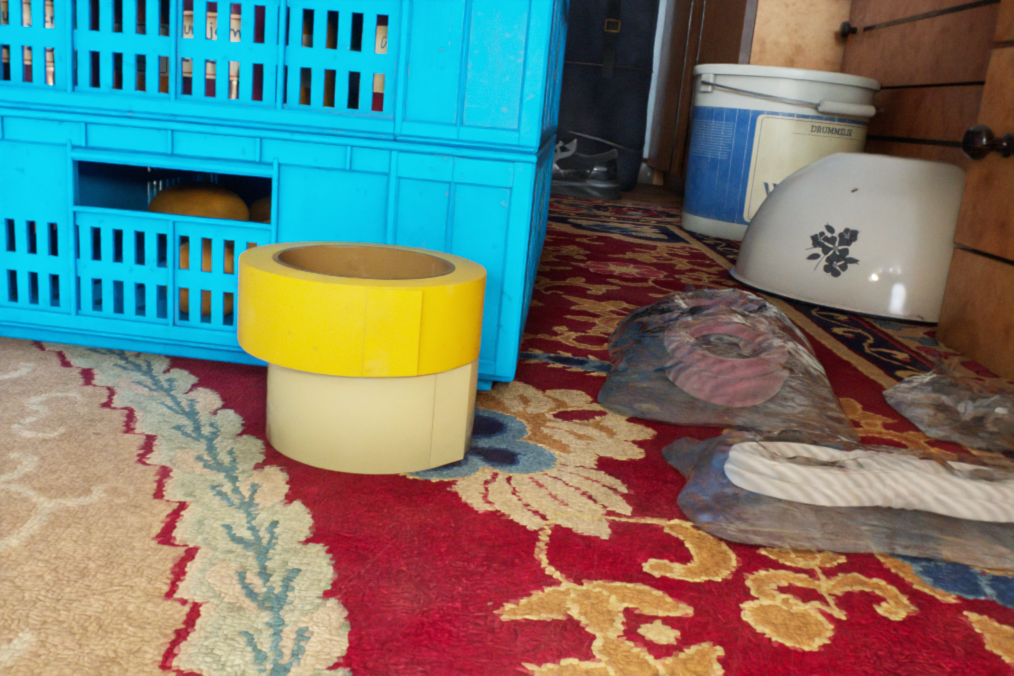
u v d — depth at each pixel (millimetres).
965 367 675
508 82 458
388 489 371
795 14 1550
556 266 955
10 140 488
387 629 272
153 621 264
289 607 279
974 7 1114
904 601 316
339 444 381
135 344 522
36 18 471
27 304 513
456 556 321
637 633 283
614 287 866
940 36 1202
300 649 258
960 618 308
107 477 357
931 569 342
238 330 390
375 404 377
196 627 264
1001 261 676
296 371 382
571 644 273
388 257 443
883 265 828
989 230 688
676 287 897
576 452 432
